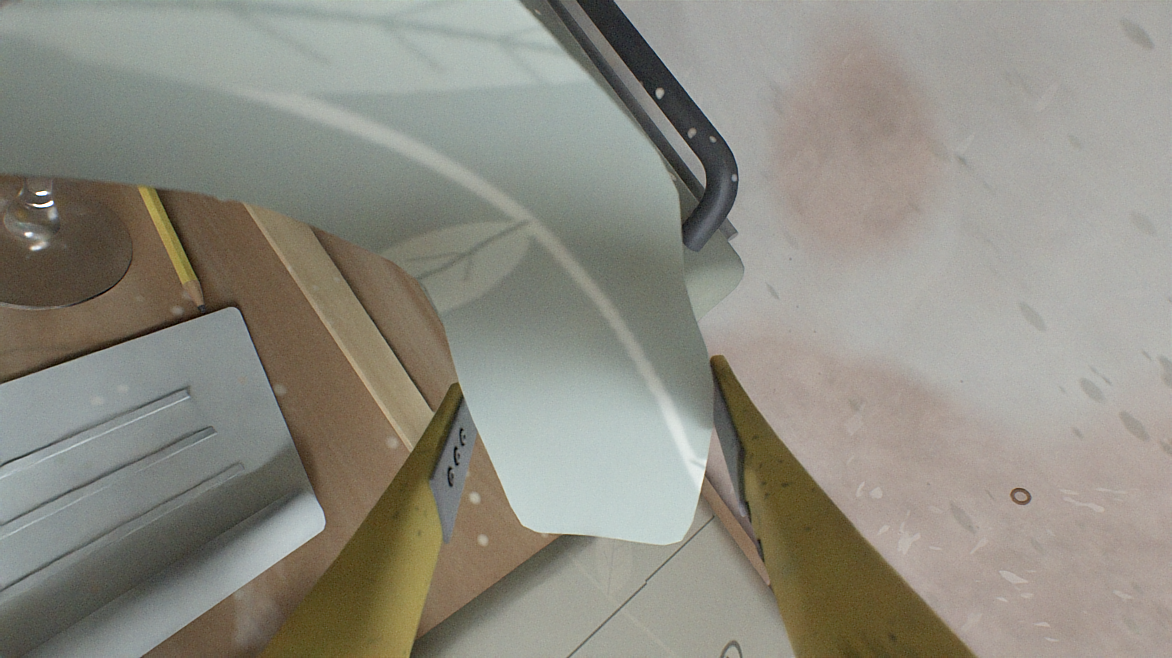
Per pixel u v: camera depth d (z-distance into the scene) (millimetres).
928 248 369
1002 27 329
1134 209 314
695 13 419
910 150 364
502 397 145
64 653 212
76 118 53
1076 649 368
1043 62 323
